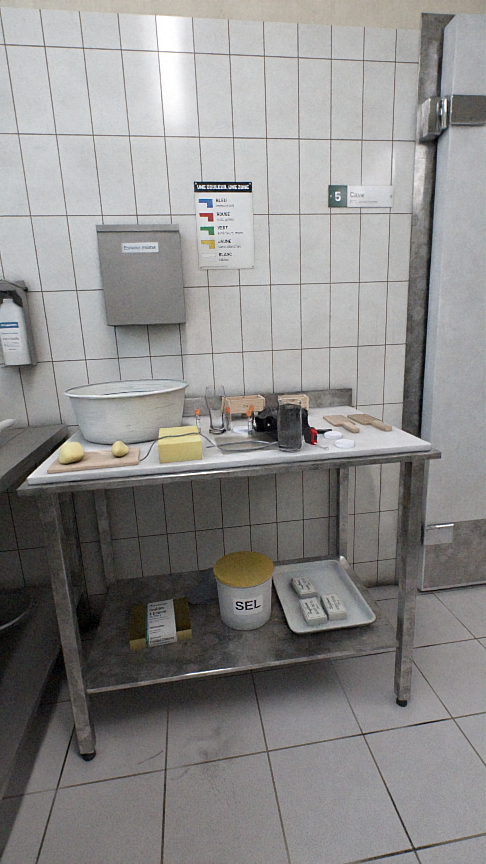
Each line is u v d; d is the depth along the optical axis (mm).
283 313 1661
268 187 1549
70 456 1063
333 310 1687
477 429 1797
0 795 963
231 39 1427
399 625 1331
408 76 1533
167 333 1614
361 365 1757
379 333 1737
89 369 1603
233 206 1544
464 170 1544
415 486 1200
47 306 1532
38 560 1745
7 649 1402
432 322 1699
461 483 1846
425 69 1532
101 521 1668
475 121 1498
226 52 1434
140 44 1393
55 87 1386
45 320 1541
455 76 1467
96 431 1278
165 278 1452
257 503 1830
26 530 1709
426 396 1782
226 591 1404
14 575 1744
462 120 1491
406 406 1825
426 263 1695
